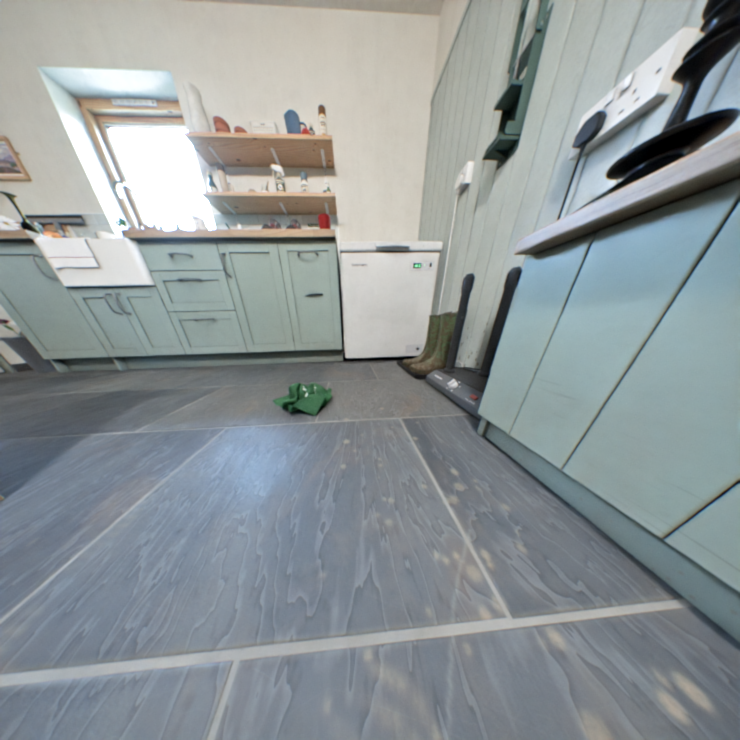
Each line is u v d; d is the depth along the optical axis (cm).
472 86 83.0
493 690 14.0
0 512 28.8
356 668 15.0
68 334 115.8
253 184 131.5
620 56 39.3
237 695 14.0
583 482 23.9
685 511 16.6
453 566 21.2
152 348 122.0
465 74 87.1
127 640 16.6
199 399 73.3
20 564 22.3
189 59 107.0
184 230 94.8
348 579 20.3
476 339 87.5
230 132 114.7
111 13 99.0
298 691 14.1
